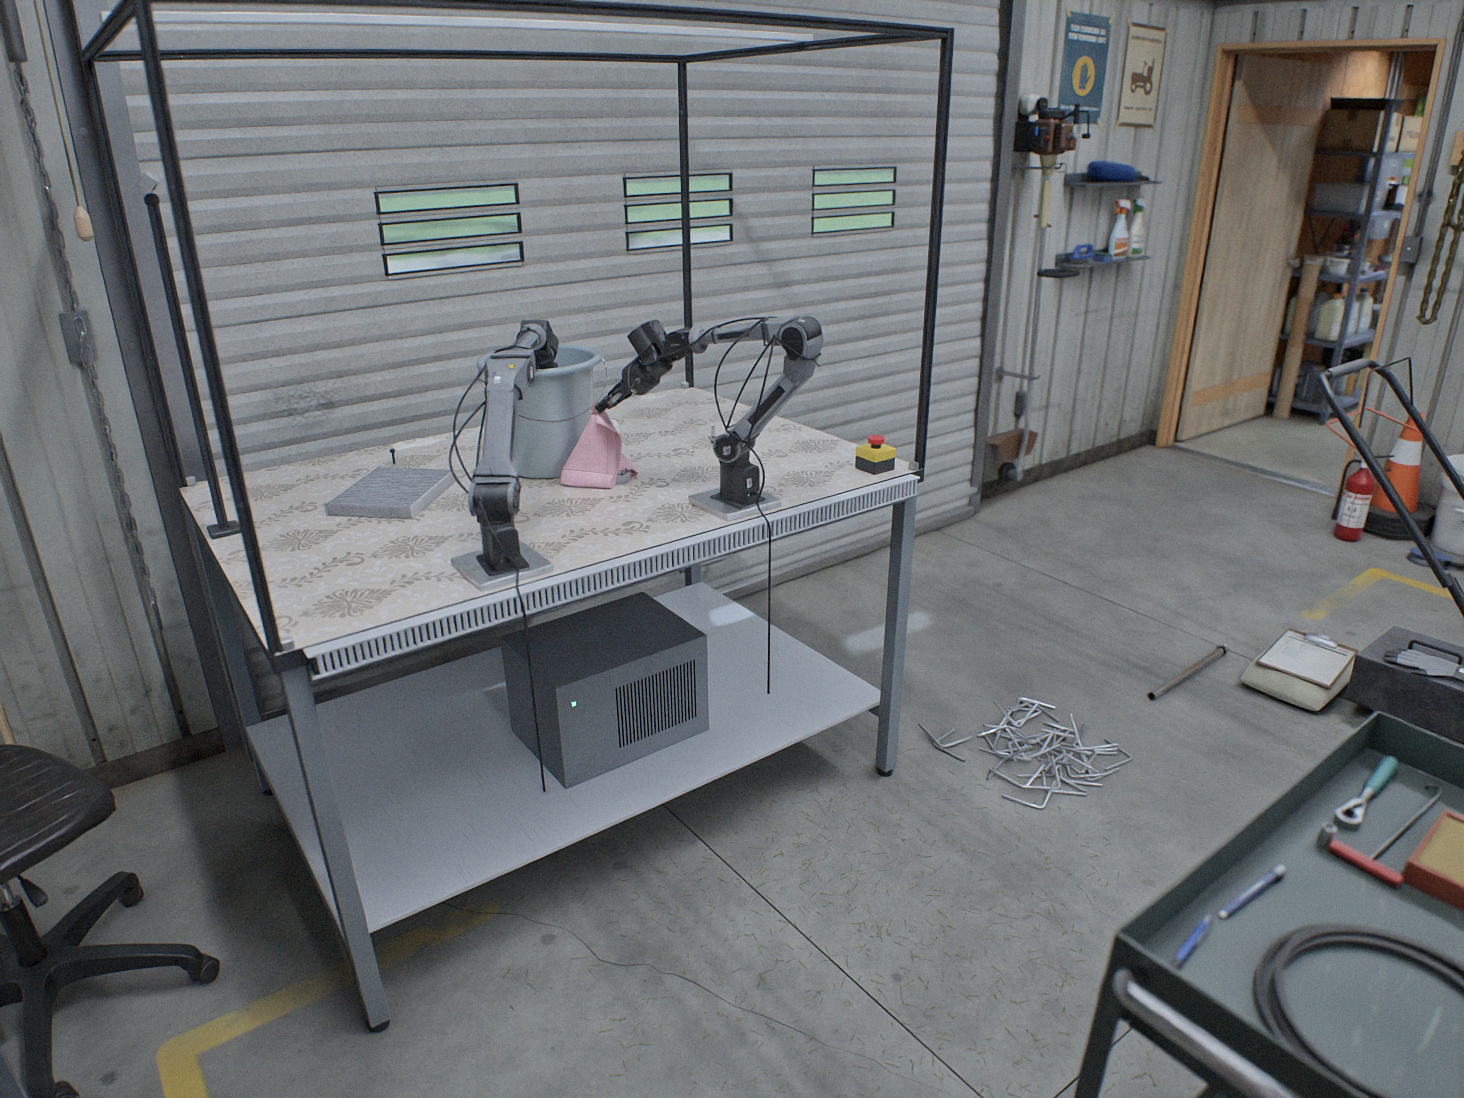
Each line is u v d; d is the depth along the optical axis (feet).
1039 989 6.527
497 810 7.185
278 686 8.973
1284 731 9.263
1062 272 13.236
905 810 8.310
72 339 7.278
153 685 8.528
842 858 7.768
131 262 6.676
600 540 6.326
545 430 7.207
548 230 9.224
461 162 8.506
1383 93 19.070
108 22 4.579
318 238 8.004
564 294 9.511
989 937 6.973
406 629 5.275
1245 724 9.390
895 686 8.347
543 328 6.858
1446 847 3.876
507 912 7.254
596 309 9.784
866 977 6.661
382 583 5.762
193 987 6.555
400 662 9.685
